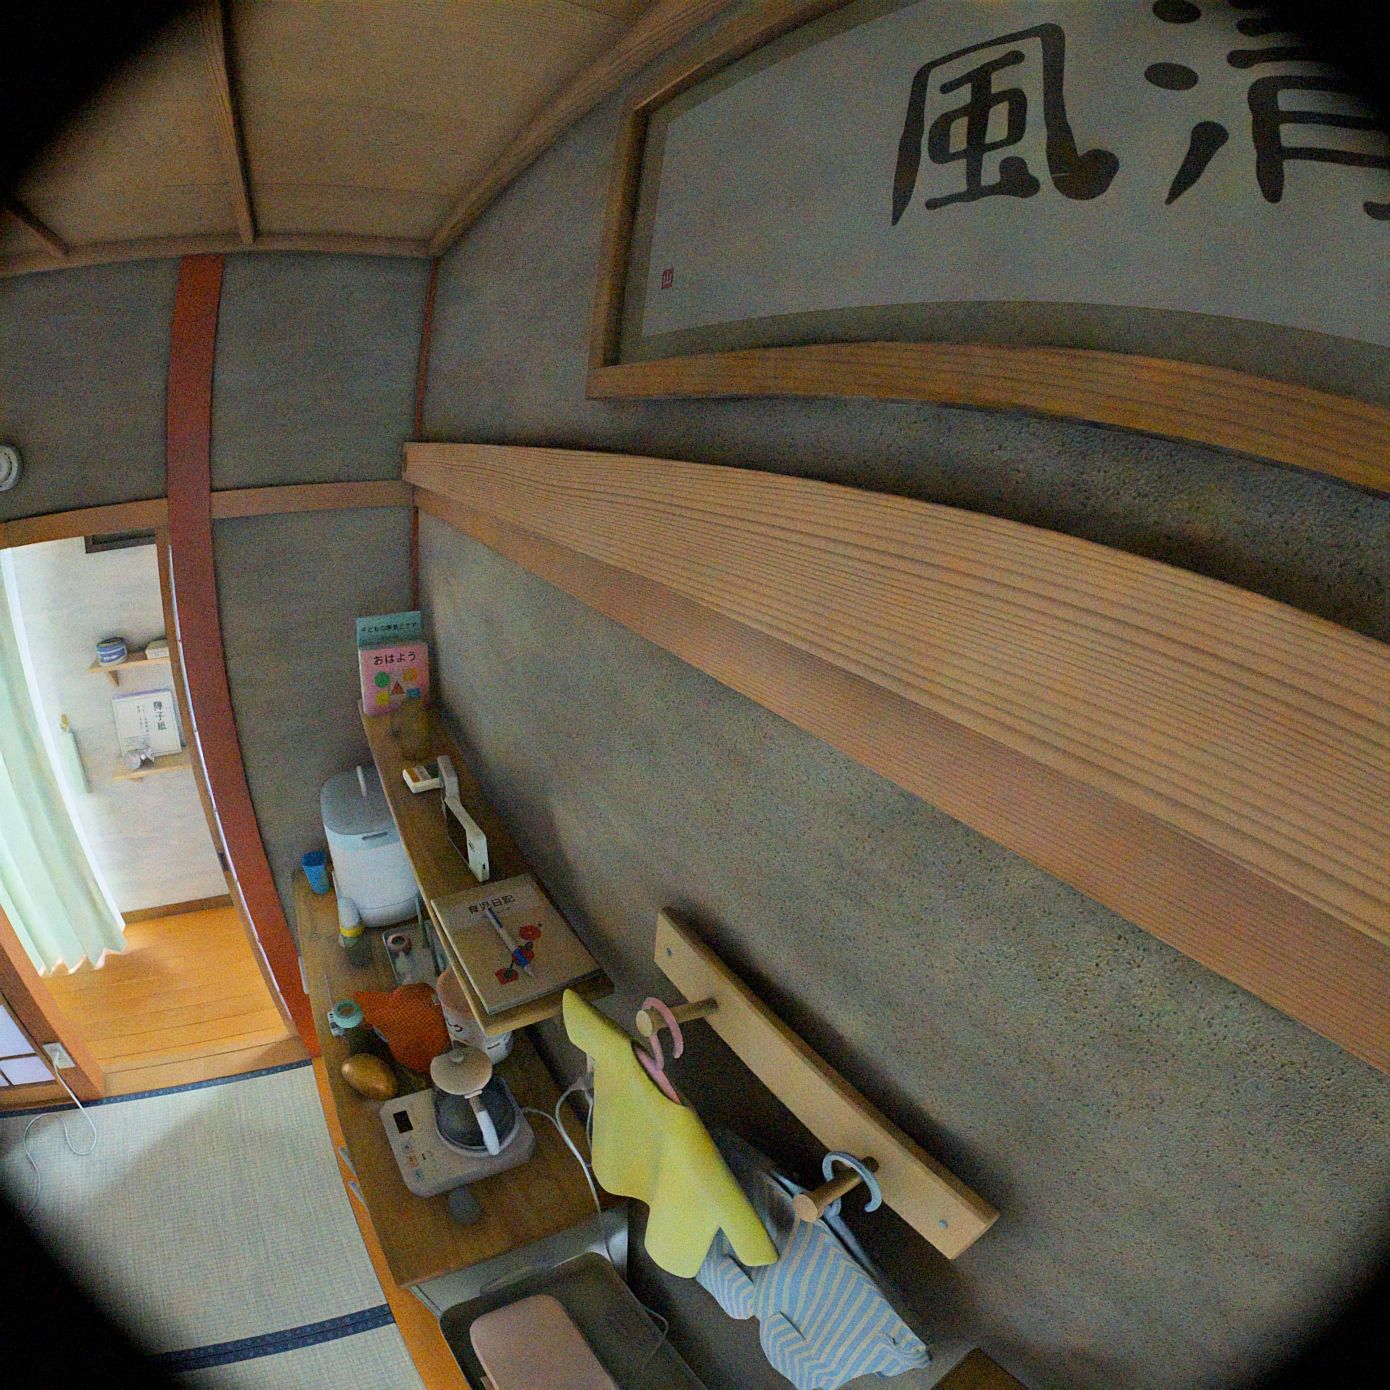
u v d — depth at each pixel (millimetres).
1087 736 217
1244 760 167
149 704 1735
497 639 922
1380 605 146
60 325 669
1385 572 143
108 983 1544
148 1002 1561
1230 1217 182
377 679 1239
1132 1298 217
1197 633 178
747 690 435
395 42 376
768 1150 519
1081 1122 263
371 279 1083
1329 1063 158
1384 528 140
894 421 319
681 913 578
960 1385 263
